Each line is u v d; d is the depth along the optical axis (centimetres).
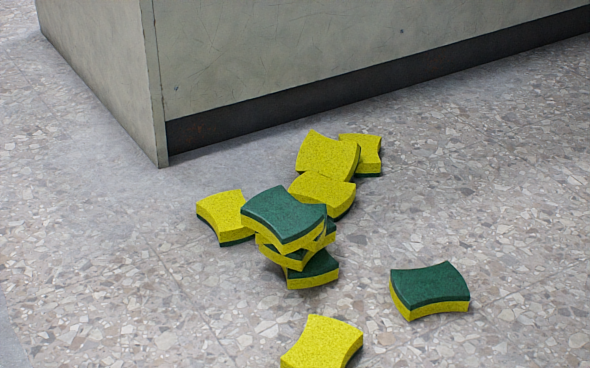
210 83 121.3
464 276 105.2
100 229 111.6
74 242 109.2
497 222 115.0
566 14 162.6
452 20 142.5
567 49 162.6
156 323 96.9
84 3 131.0
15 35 161.4
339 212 113.7
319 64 131.0
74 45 144.3
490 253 109.3
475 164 127.4
